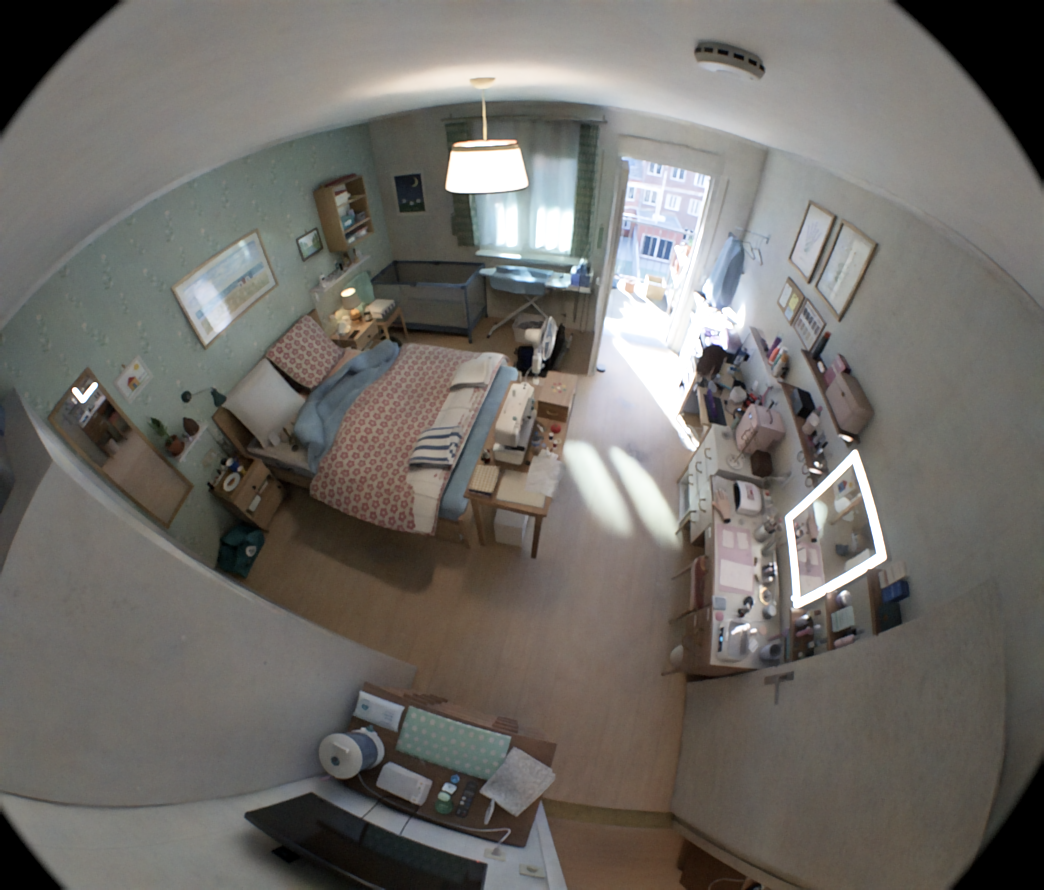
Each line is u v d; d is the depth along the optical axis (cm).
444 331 394.1
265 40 13.6
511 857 78.4
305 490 286.2
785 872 46.7
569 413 230.2
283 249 230.8
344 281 322.7
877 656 62.0
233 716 59.5
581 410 333.8
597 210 288.5
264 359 244.0
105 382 119.6
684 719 178.7
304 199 227.0
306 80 38.4
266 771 68.8
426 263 384.7
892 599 70.7
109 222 81.0
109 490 132.7
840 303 124.1
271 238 213.8
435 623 224.6
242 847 35.2
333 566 246.9
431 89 101.5
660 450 305.4
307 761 91.1
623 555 250.3
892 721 44.8
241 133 72.5
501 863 72.8
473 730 114.9
